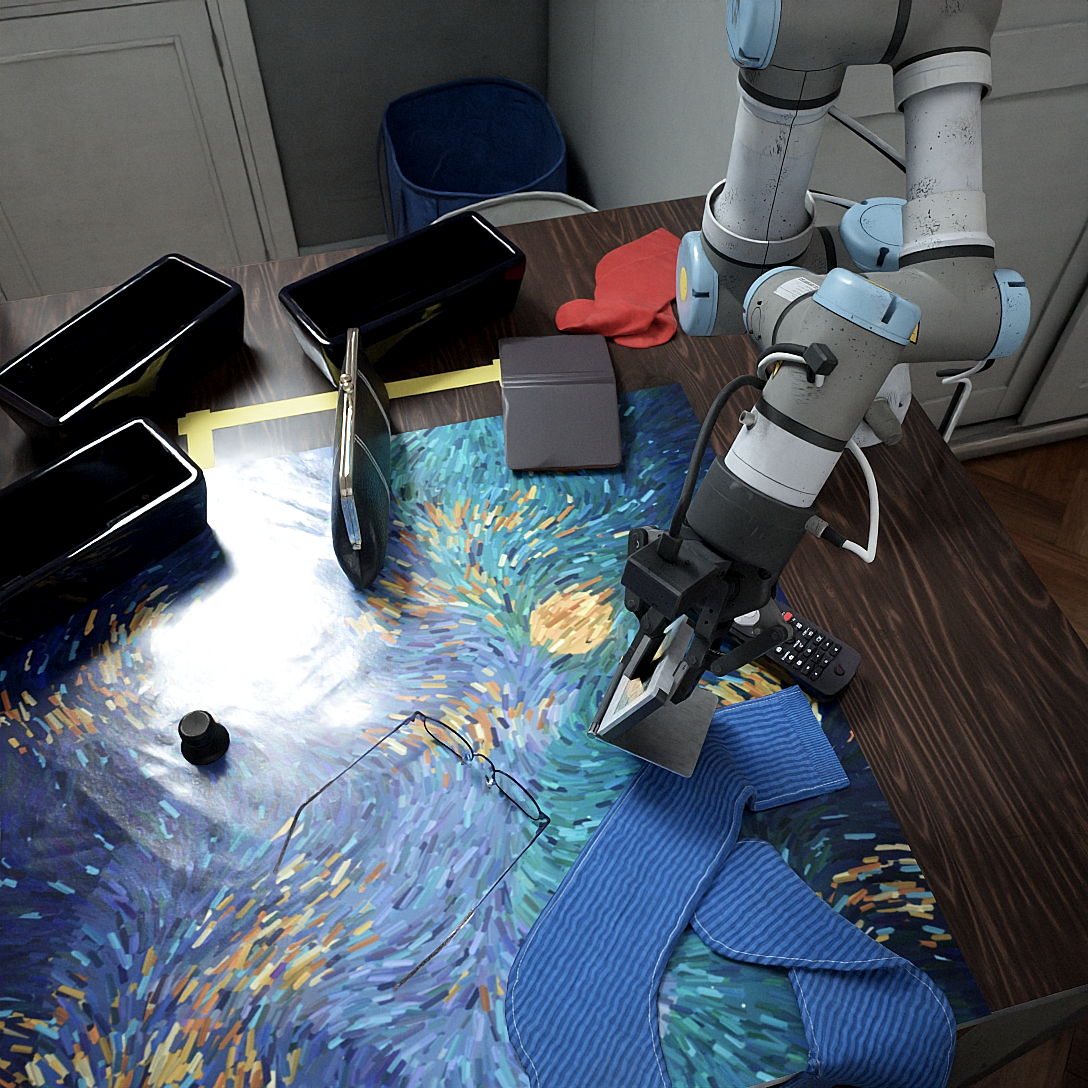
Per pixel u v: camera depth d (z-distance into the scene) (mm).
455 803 771
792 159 772
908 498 956
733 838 742
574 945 703
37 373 988
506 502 950
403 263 1096
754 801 752
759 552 657
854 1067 662
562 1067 657
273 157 2146
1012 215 1627
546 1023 673
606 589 891
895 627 869
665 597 615
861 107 1390
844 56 705
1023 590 893
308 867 740
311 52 2015
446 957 703
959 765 792
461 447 992
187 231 2225
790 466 640
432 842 752
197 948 706
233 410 1023
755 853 734
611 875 733
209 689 829
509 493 957
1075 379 1940
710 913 716
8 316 1109
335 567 904
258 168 2156
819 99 729
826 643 830
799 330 635
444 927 715
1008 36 1364
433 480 966
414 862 743
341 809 767
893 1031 669
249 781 781
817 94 724
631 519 938
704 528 667
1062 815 768
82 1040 670
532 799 746
